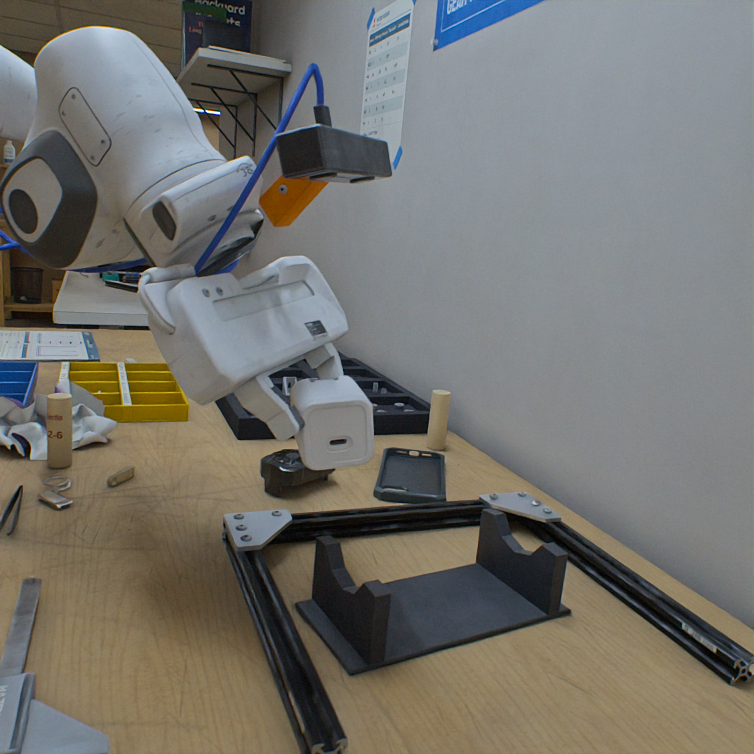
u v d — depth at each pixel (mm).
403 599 540
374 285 1346
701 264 624
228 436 902
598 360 749
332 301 584
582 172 775
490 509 602
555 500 784
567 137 800
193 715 406
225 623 496
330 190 1598
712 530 613
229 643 474
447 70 1071
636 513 697
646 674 483
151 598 520
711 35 618
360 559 606
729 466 597
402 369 1222
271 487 724
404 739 401
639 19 698
